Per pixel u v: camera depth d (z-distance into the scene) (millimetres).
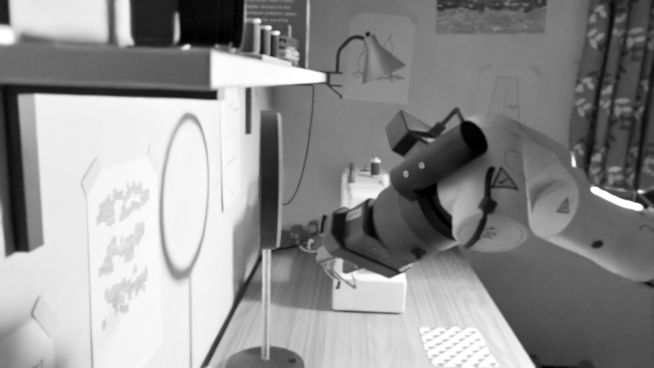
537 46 1870
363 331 1218
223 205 1225
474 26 1864
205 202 1068
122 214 673
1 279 442
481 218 472
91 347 606
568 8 1843
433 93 1915
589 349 2059
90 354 604
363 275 1319
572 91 1892
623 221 536
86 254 586
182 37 433
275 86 1937
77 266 567
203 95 424
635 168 1842
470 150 473
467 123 486
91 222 593
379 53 1415
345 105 1937
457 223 487
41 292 501
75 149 553
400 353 1125
